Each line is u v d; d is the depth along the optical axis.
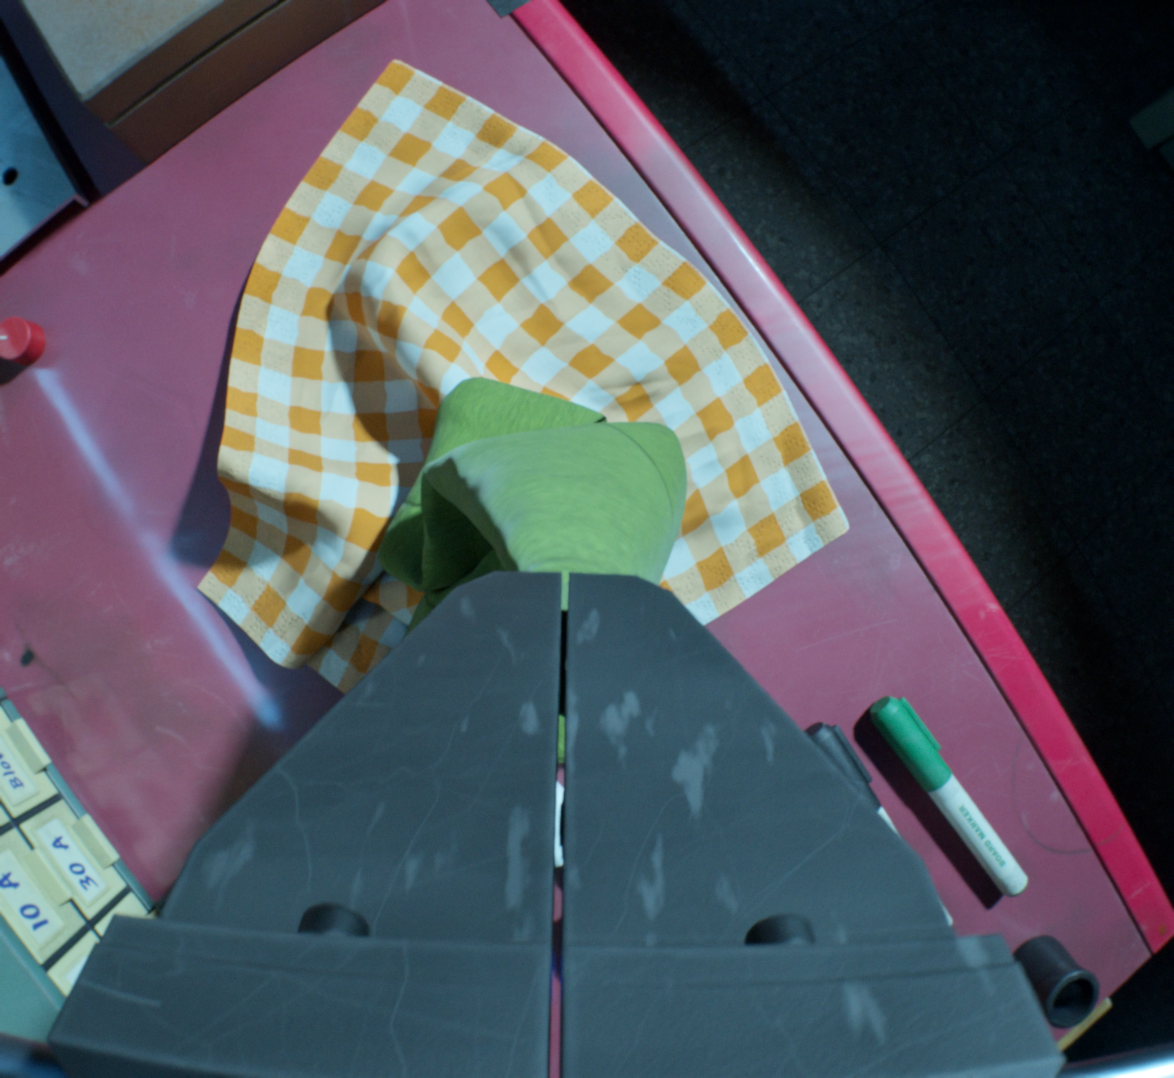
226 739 0.381
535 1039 0.050
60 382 0.377
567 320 0.393
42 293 0.376
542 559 0.149
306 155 0.386
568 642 0.108
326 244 0.385
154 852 0.378
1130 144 1.322
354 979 0.054
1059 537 1.300
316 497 0.342
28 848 0.318
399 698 0.096
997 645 0.407
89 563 0.377
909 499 0.405
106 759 0.376
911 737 0.387
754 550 0.398
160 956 0.053
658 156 0.398
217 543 0.382
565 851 0.075
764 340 0.401
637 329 0.390
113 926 0.056
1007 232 1.299
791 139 1.275
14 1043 0.055
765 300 0.401
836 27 1.283
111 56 0.306
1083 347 1.307
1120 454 1.310
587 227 0.390
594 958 0.056
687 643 0.108
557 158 0.387
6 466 0.374
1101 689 1.304
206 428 0.382
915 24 1.294
